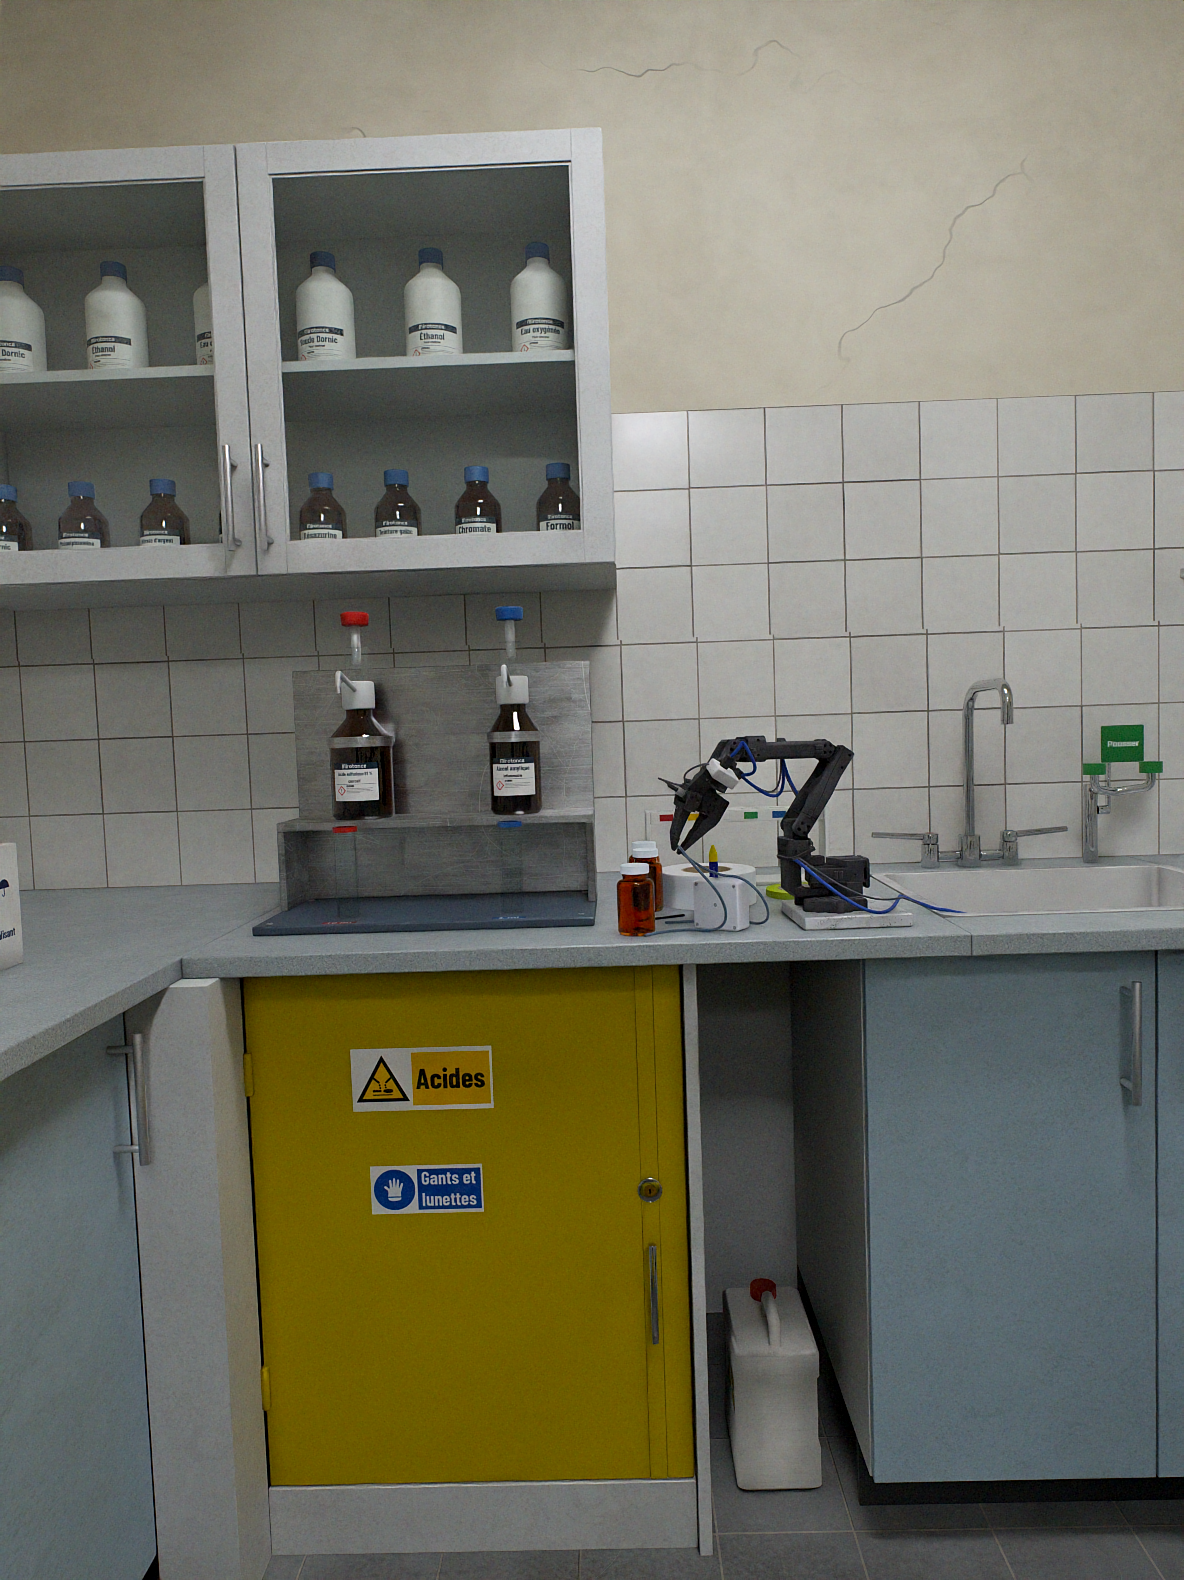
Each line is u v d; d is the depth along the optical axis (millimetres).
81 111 1980
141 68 1973
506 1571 1448
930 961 1407
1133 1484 1537
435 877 1733
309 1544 1489
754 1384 1569
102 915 1727
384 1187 1457
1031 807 2023
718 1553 1467
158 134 1980
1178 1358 1434
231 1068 1398
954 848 2030
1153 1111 1414
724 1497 1573
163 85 1975
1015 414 1984
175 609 2035
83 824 2058
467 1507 1481
